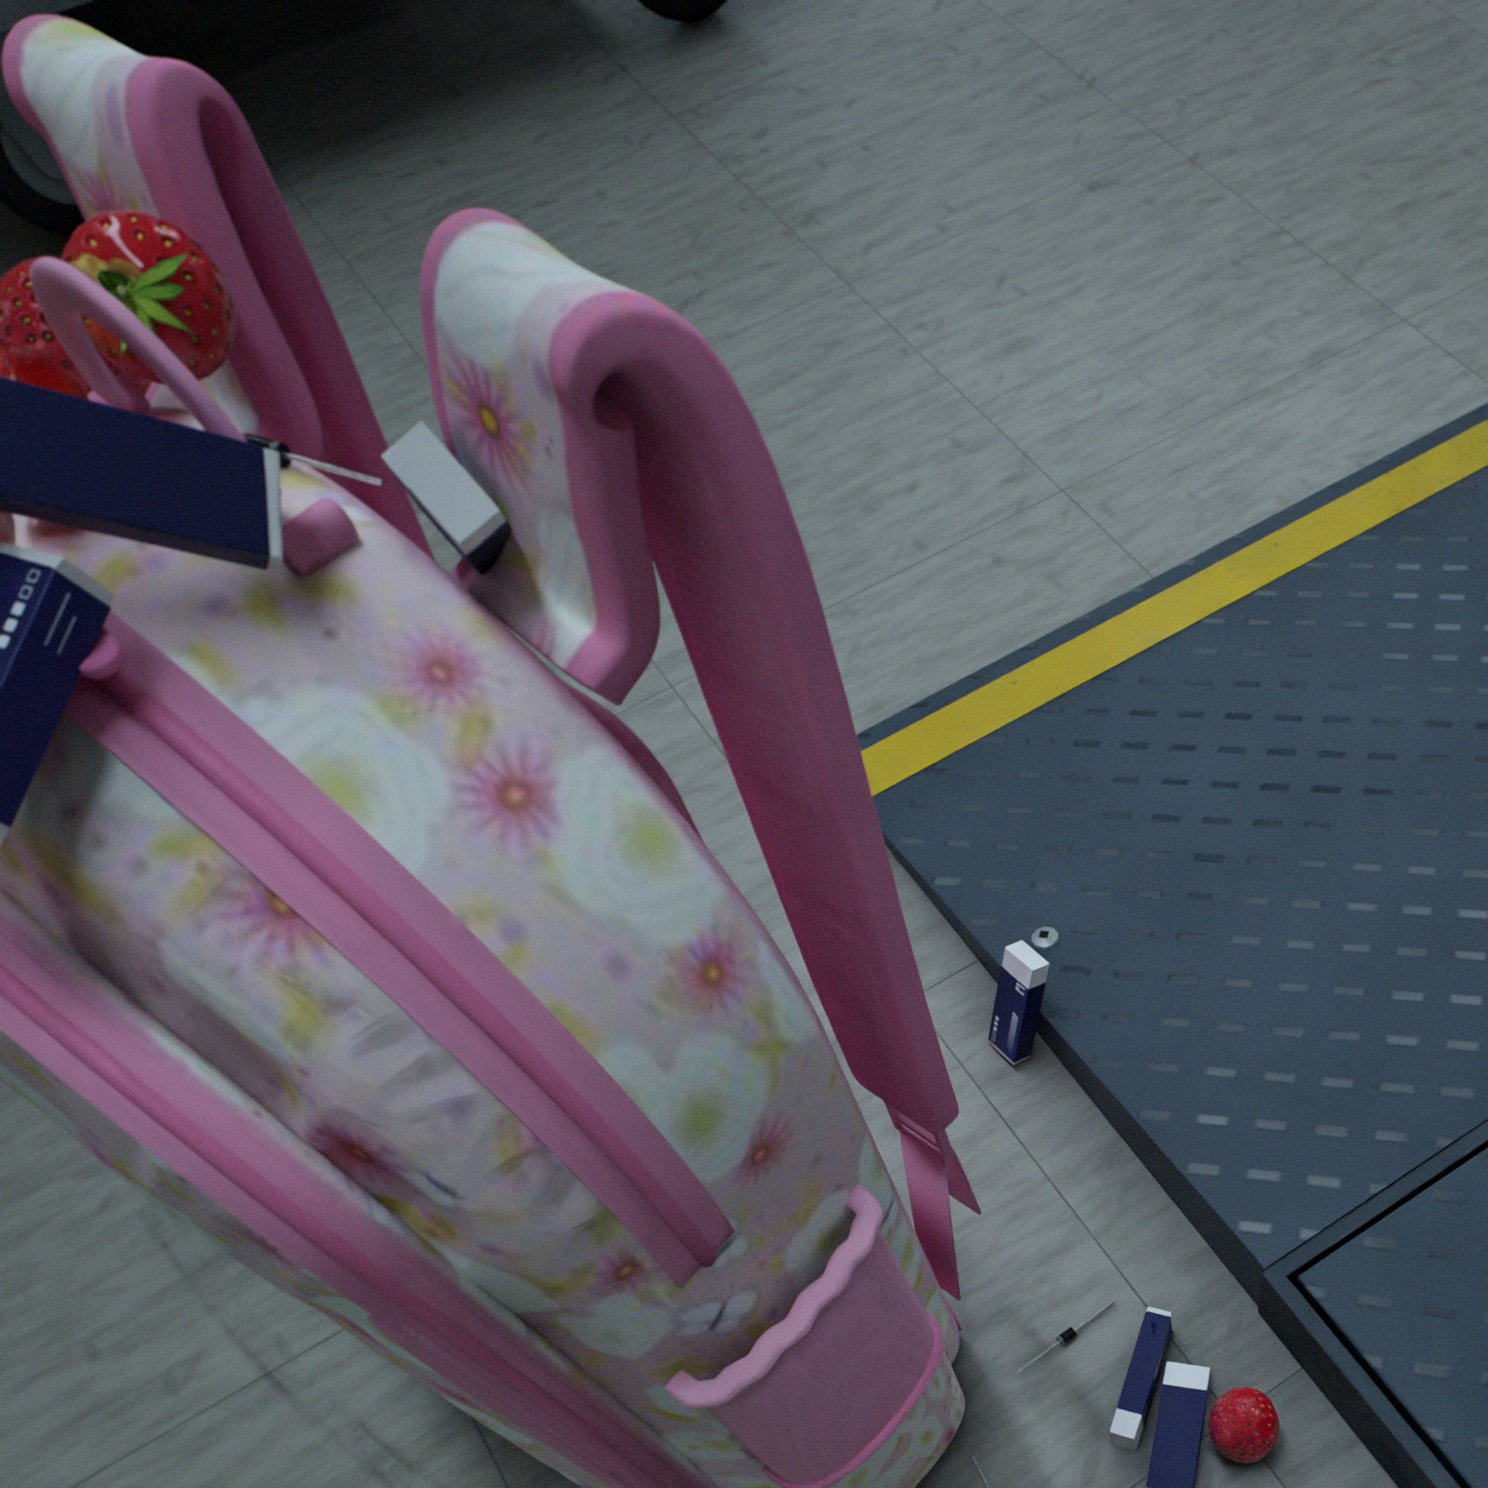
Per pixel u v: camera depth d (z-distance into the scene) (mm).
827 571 904
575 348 269
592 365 272
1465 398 953
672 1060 362
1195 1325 668
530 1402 416
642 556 313
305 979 306
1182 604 868
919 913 781
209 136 335
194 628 301
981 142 1112
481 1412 447
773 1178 419
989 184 1086
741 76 1169
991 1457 644
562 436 288
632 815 337
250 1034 314
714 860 361
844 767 370
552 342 272
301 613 307
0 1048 317
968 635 874
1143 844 766
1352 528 890
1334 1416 646
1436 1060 672
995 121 1124
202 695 296
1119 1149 711
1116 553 901
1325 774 779
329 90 1187
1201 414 957
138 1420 669
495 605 334
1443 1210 634
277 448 315
